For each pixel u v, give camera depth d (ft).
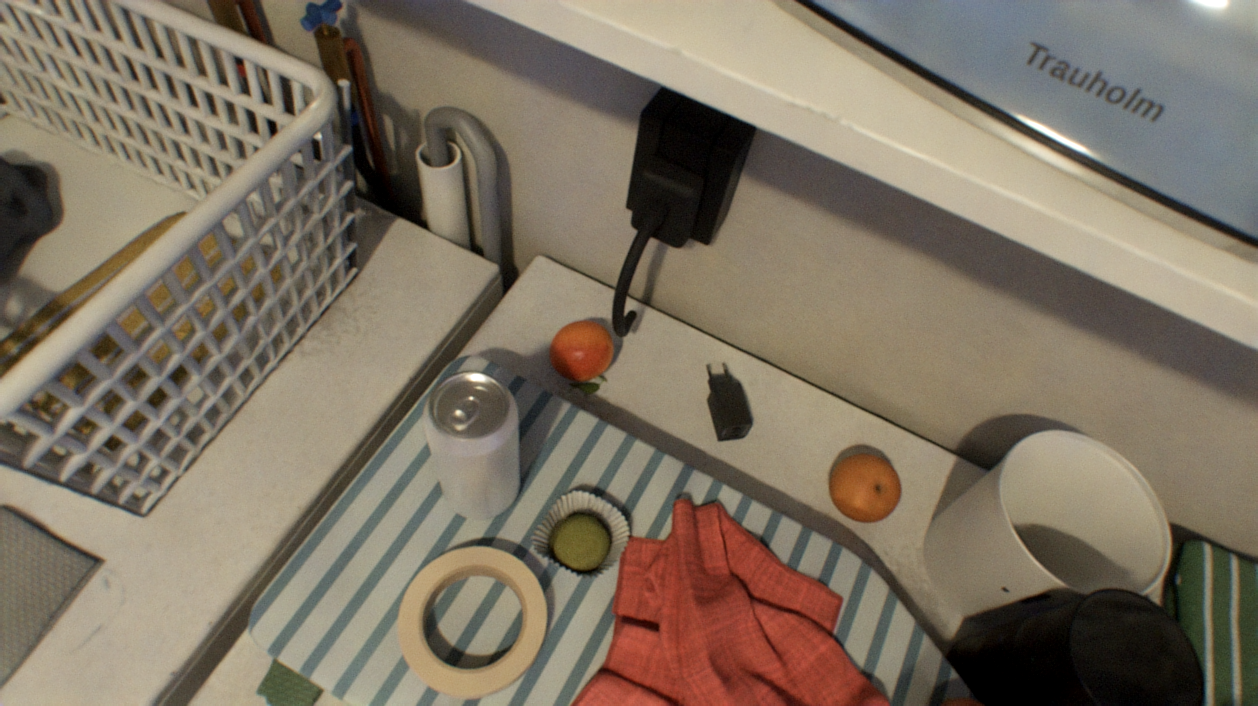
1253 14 0.700
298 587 1.876
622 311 2.187
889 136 0.857
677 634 1.874
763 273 2.501
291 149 1.904
